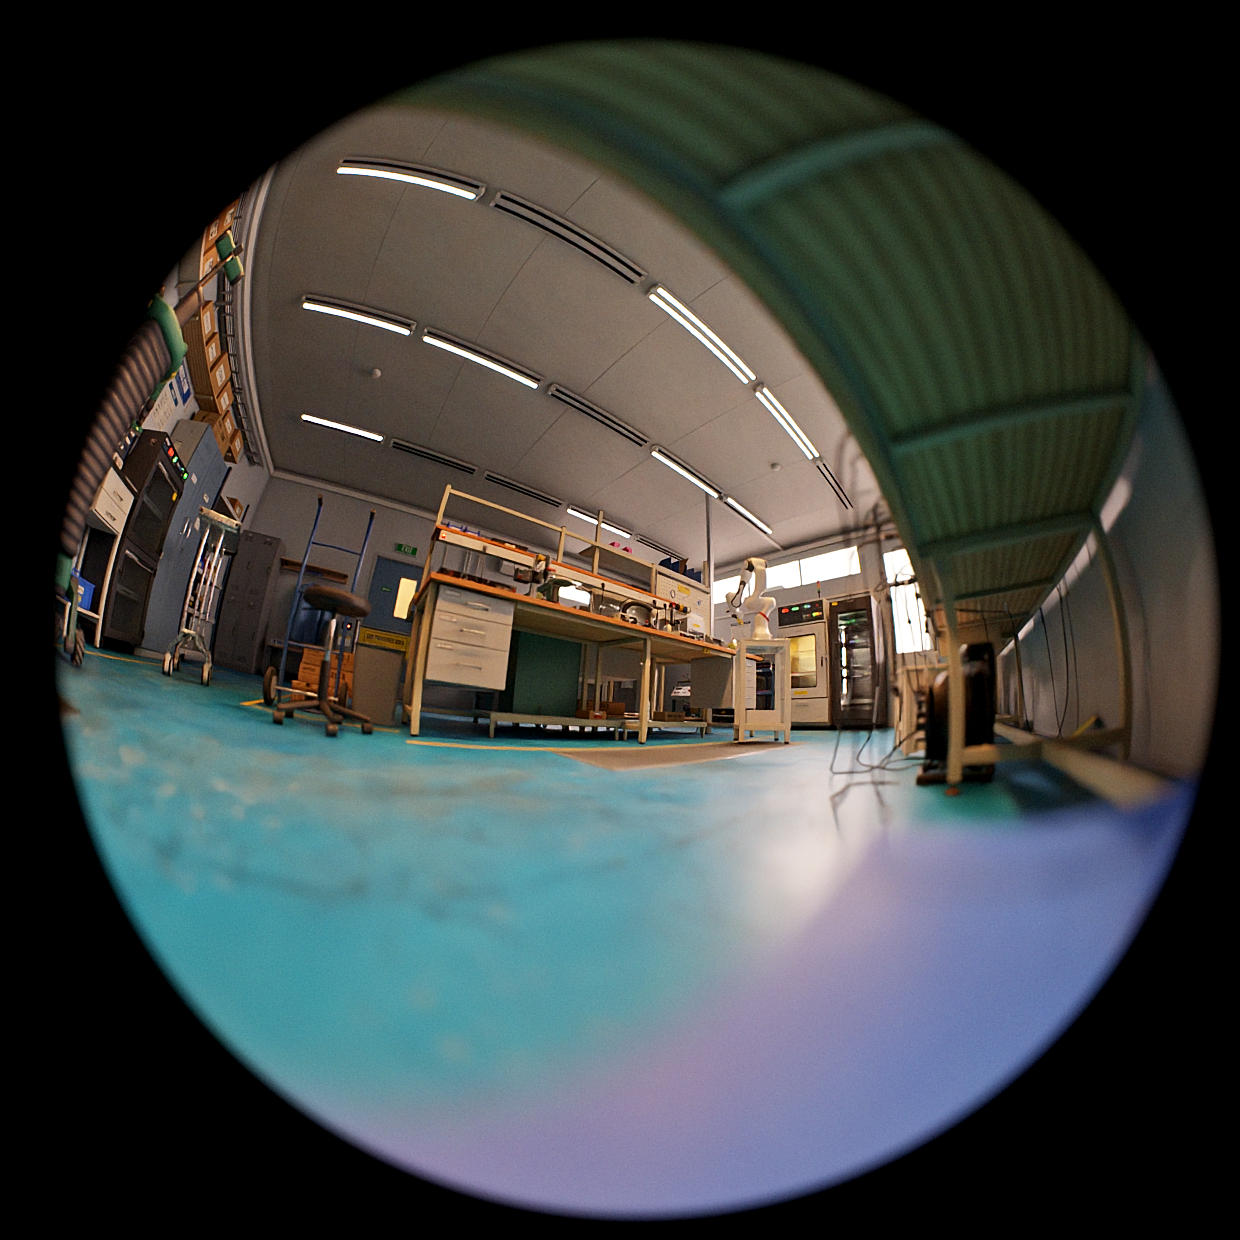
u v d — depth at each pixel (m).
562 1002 0.164
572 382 2.784
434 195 0.791
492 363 2.439
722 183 0.148
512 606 1.836
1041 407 0.229
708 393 2.845
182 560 1.141
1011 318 0.145
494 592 1.740
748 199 0.154
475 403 2.950
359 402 2.575
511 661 2.642
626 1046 0.123
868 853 0.145
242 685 1.490
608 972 0.210
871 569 4.586
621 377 2.727
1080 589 0.600
